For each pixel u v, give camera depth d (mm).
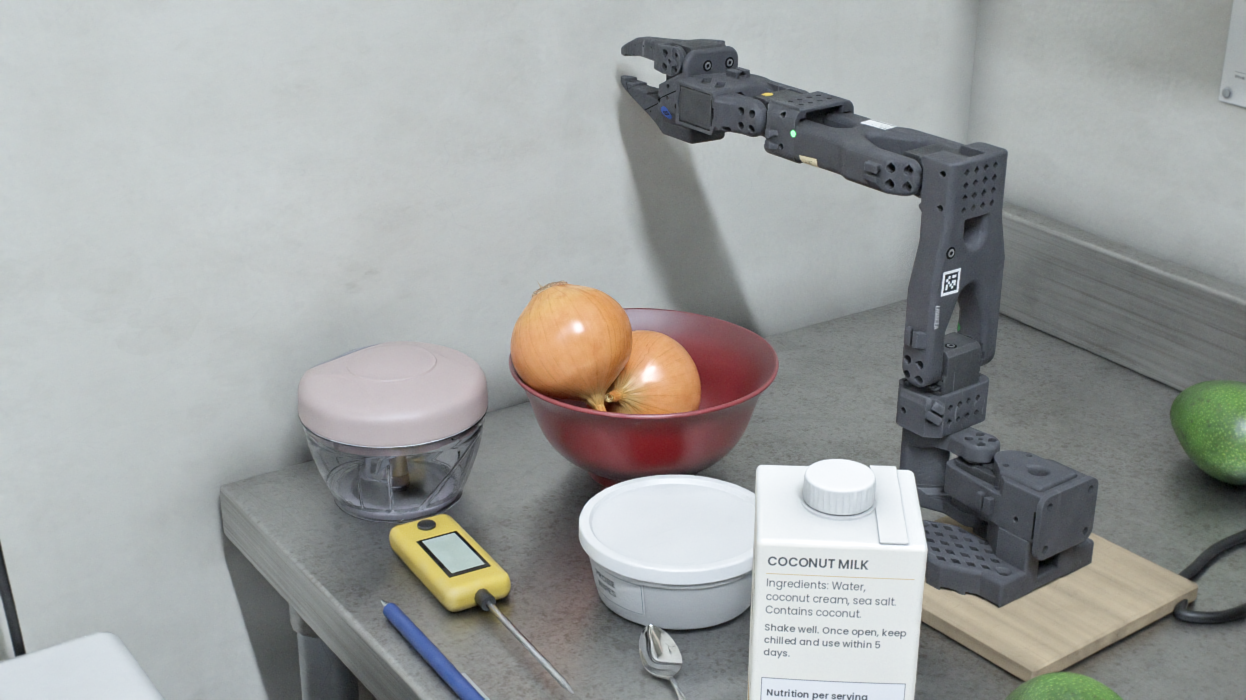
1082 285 1372
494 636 994
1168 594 1018
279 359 1178
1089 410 1282
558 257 1284
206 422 1162
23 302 1062
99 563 1153
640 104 1215
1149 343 1328
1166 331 1311
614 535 1013
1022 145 1438
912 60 1422
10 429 1085
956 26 1438
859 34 1379
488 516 1126
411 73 1161
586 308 1092
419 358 1117
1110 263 1343
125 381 1119
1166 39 1292
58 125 1037
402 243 1202
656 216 1324
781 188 1388
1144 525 1120
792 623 730
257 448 1192
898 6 1393
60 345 1085
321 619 1050
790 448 1221
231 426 1174
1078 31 1361
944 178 978
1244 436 1131
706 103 1116
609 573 996
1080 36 1360
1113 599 1013
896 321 1443
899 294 1509
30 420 1091
